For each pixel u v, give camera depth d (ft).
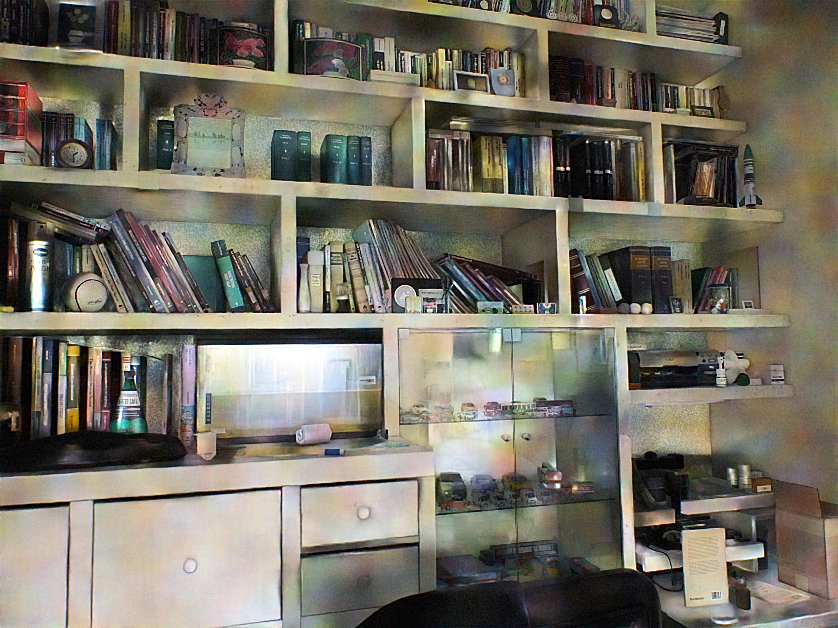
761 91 8.626
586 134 8.164
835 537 6.953
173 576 4.882
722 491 8.167
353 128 8.313
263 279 7.855
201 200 6.634
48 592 4.649
